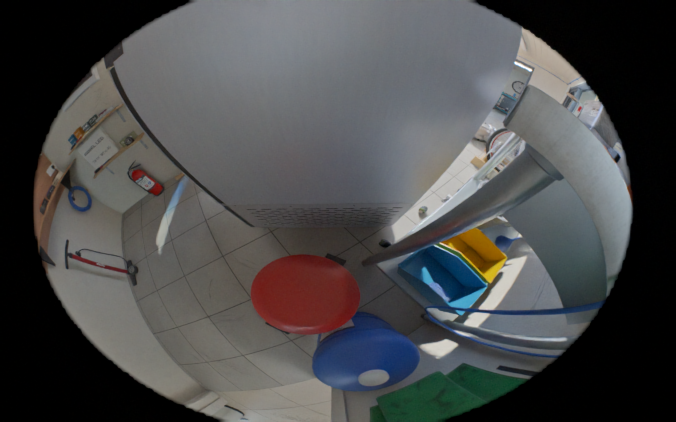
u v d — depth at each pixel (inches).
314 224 32.15
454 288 20.52
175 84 5.35
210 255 31.90
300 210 25.63
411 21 2.47
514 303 11.41
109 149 19.30
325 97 8.70
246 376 14.09
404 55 5.22
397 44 4.49
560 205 3.05
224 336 20.96
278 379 14.81
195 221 36.72
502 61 3.02
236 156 13.67
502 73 4.07
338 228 36.30
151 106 6.19
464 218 6.12
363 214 27.60
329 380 8.42
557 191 3.03
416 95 8.08
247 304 26.29
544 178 2.45
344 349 11.62
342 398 6.94
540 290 8.93
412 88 7.58
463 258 19.01
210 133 10.59
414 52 4.86
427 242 9.55
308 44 4.79
